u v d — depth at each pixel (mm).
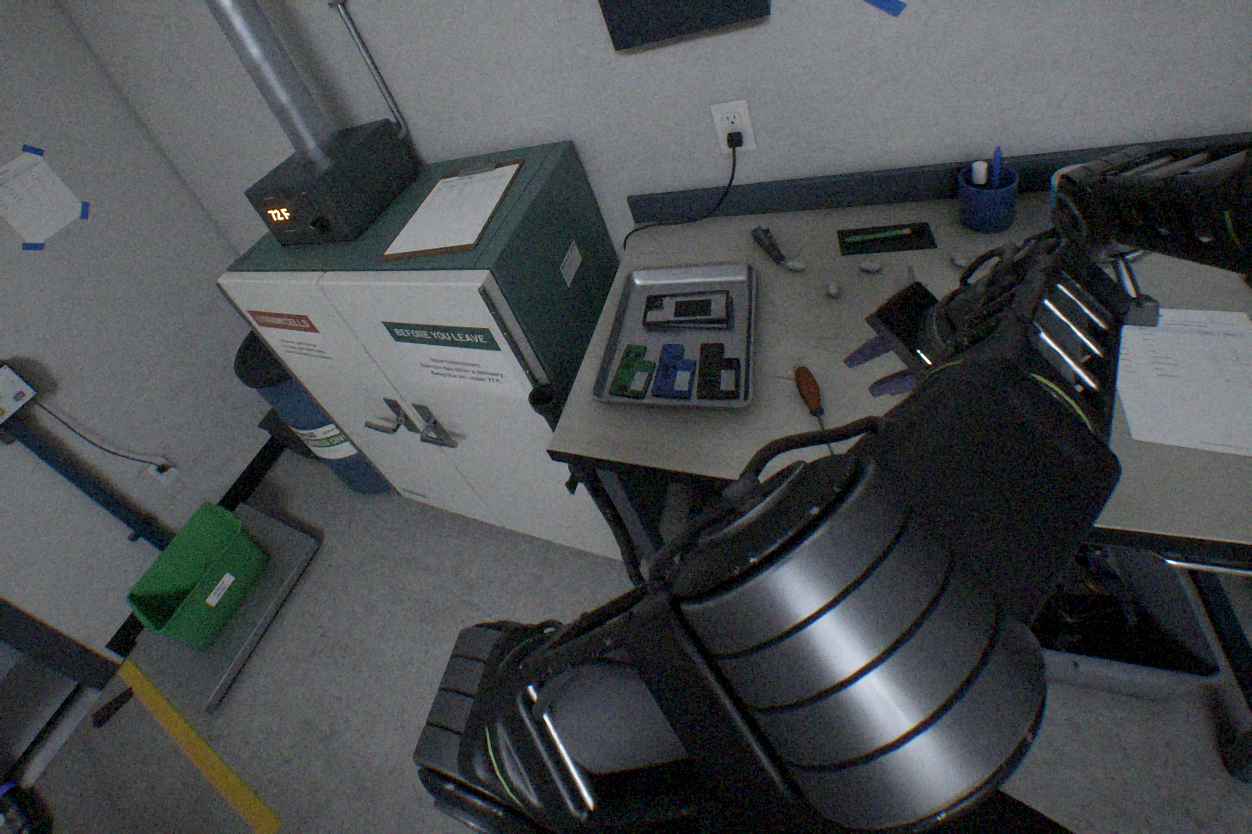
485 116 1265
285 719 1345
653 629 189
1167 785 703
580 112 1150
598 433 796
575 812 219
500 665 289
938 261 793
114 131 1899
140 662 1644
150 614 1558
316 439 1768
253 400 2252
